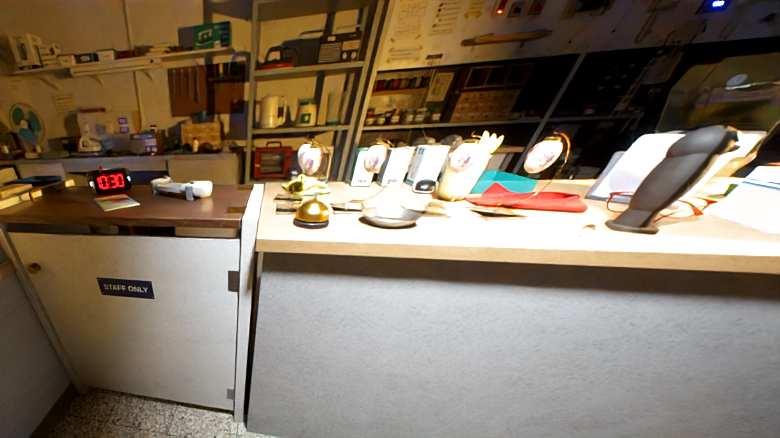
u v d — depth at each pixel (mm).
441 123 2068
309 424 1031
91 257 850
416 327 690
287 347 826
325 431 1035
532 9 1670
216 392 1125
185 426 1191
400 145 1916
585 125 1929
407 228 614
